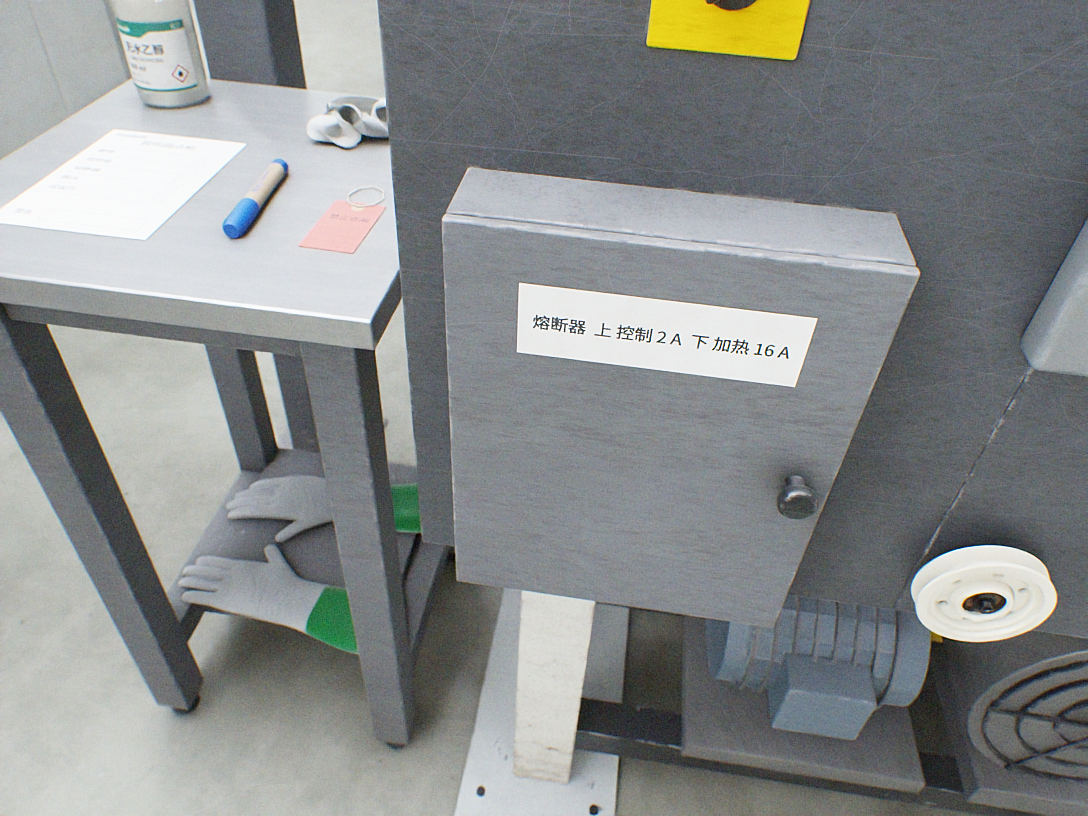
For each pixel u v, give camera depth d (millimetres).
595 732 1051
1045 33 402
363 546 855
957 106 430
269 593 1105
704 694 1068
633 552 599
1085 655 836
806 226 453
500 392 514
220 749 1159
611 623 1340
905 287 426
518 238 440
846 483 618
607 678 1263
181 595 1149
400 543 1222
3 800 1093
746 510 553
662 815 1120
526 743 1071
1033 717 904
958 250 482
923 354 533
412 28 443
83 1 2337
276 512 1225
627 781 1154
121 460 1582
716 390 489
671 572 608
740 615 631
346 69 3335
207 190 767
